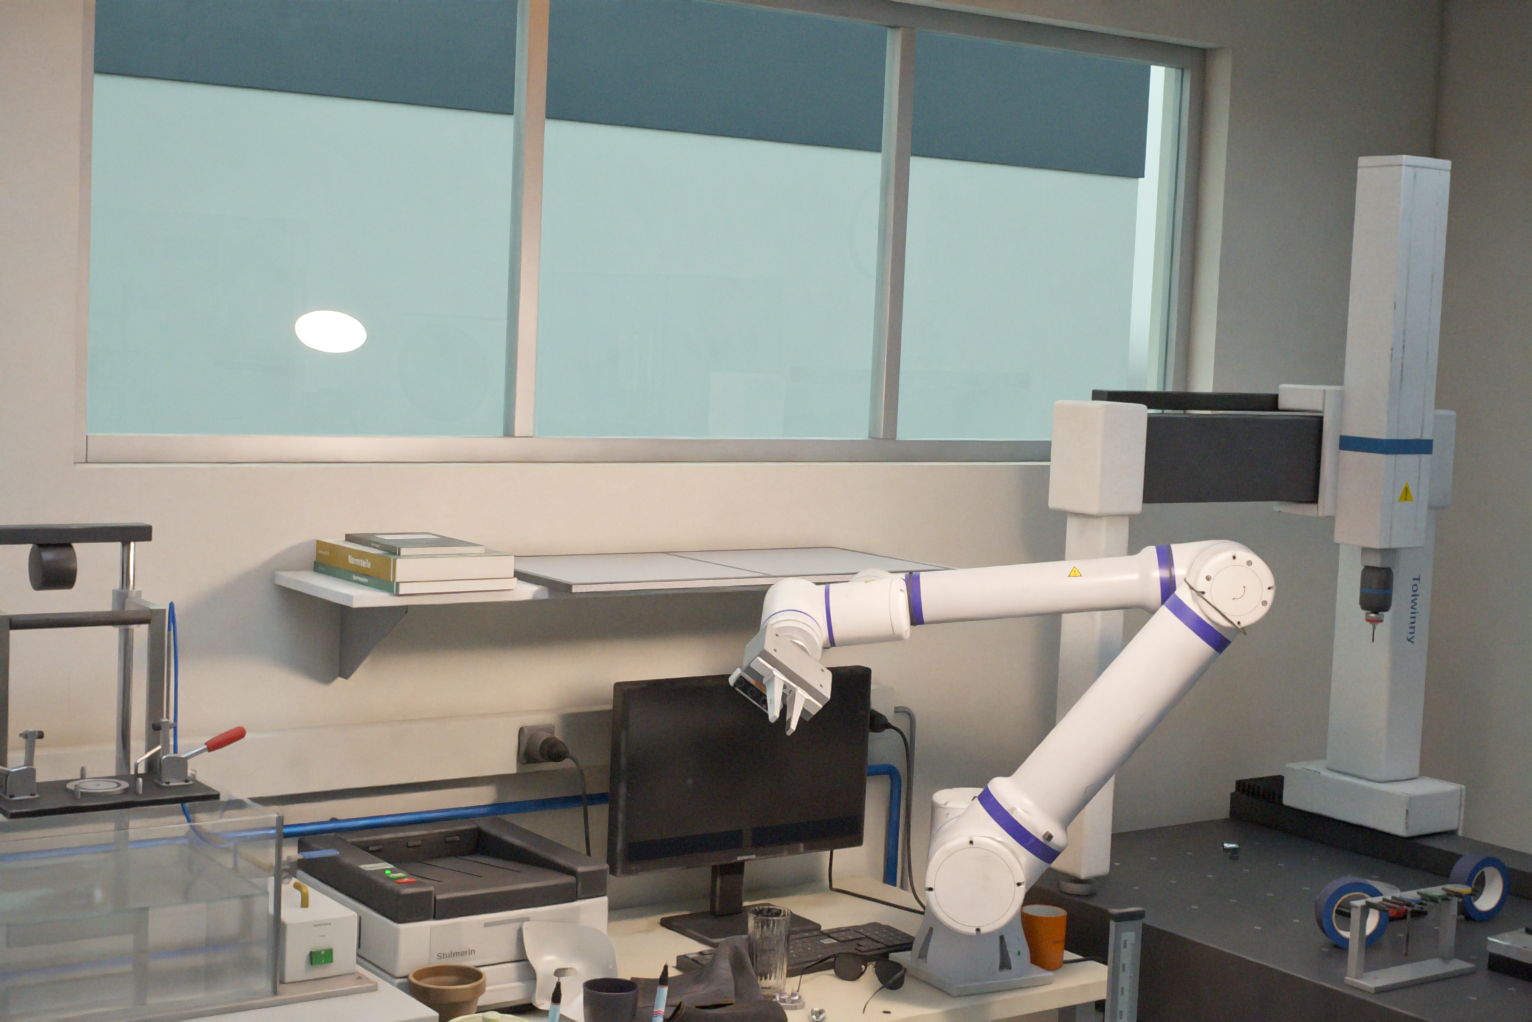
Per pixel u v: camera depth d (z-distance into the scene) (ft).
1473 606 16.848
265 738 11.771
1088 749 11.348
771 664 11.015
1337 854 14.738
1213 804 16.313
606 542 13.083
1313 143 16.303
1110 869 14.048
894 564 13.148
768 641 11.064
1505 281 16.591
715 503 13.509
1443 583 17.070
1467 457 16.880
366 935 11.094
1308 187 16.314
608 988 10.919
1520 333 16.489
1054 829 11.412
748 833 12.987
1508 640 16.598
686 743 12.675
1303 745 16.832
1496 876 13.255
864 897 13.809
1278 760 16.683
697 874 13.678
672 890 13.580
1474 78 16.798
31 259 11.002
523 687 12.845
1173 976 12.639
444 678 12.542
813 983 12.021
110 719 11.443
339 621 12.137
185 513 11.577
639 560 12.759
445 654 12.532
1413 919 13.153
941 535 14.572
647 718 12.505
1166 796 16.018
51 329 11.090
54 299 11.085
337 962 10.333
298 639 12.007
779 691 10.881
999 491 14.830
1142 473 13.170
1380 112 16.699
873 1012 11.563
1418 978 11.812
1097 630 13.152
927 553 14.516
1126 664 11.366
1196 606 11.252
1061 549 15.204
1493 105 16.662
